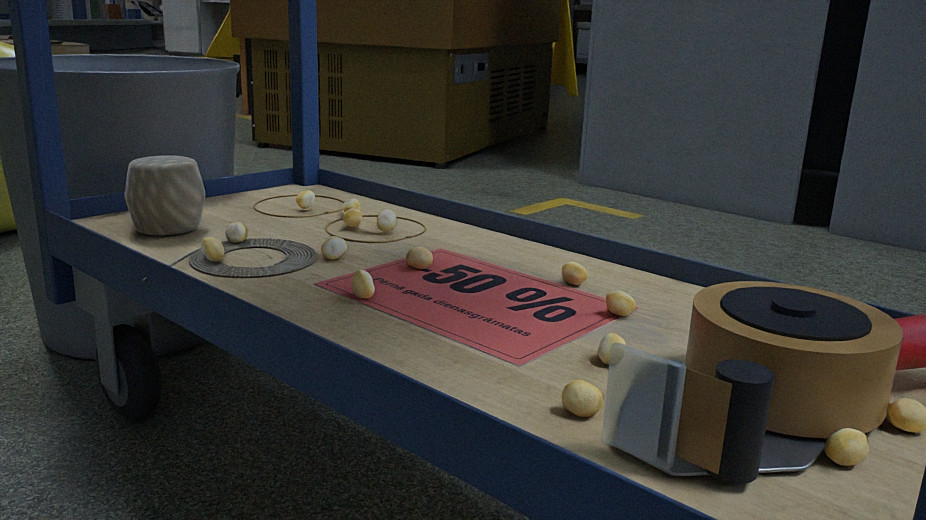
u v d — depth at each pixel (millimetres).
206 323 574
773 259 1432
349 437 791
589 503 360
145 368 765
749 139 1699
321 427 808
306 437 788
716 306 452
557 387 471
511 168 2184
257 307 524
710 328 430
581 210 1742
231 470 728
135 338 775
